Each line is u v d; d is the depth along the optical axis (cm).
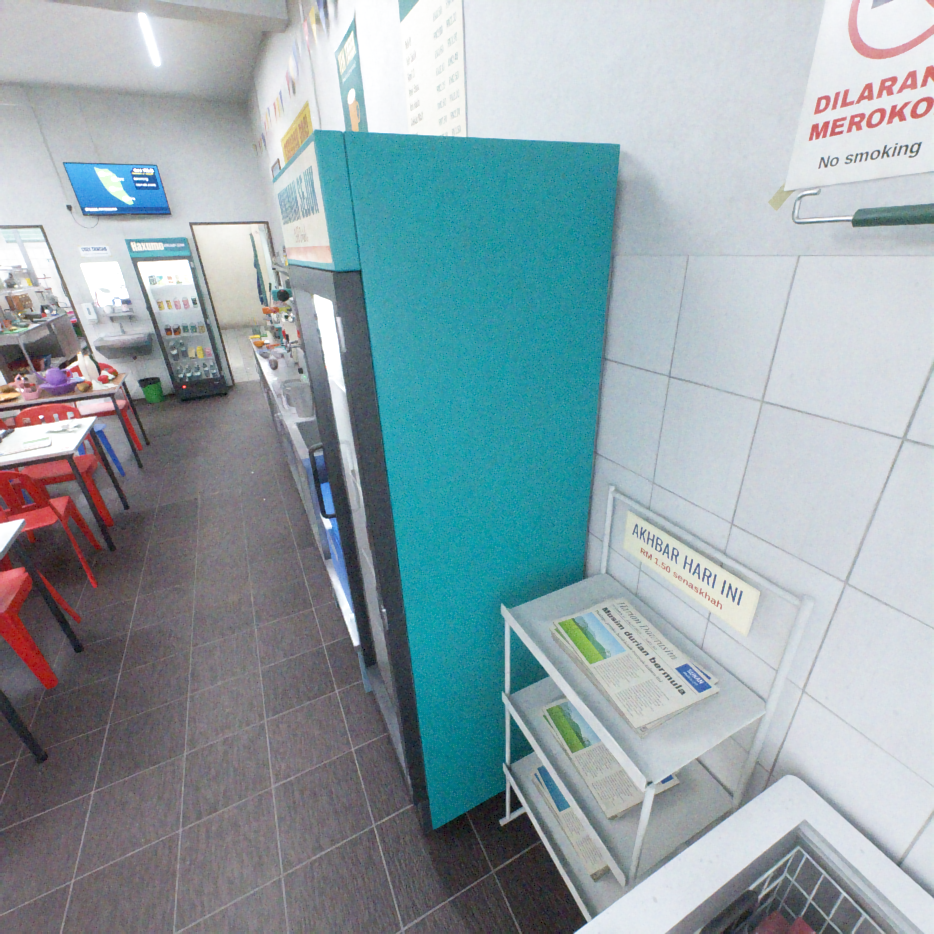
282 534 326.7
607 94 96.5
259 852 155.7
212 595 272.0
